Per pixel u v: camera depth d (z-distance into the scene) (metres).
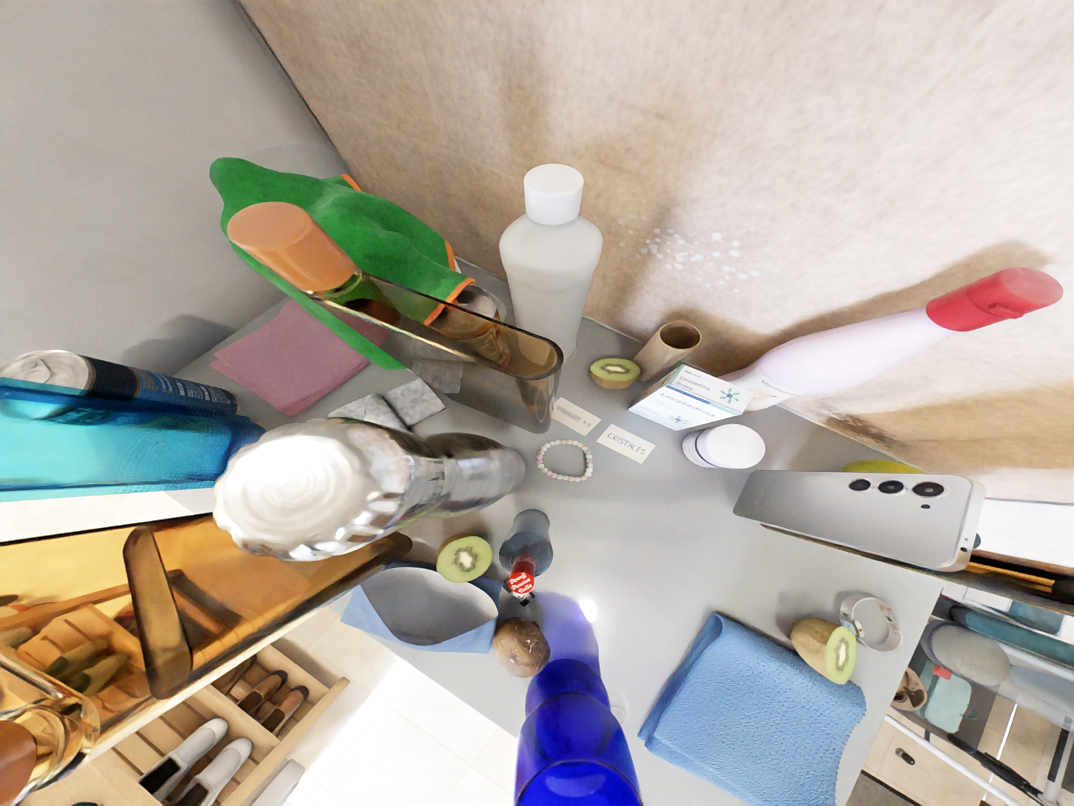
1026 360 0.172
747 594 0.277
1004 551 0.405
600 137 0.177
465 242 0.351
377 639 0.264
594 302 0.332
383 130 0.256
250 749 0.722
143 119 0.227
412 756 0.915
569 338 0.289
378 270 0.213
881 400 0.255
